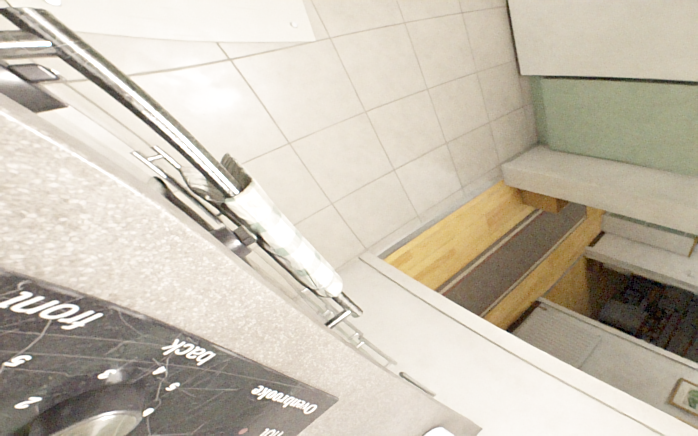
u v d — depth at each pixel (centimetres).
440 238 165.7
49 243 13.2
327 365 28.0
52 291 13.4
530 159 183.8
